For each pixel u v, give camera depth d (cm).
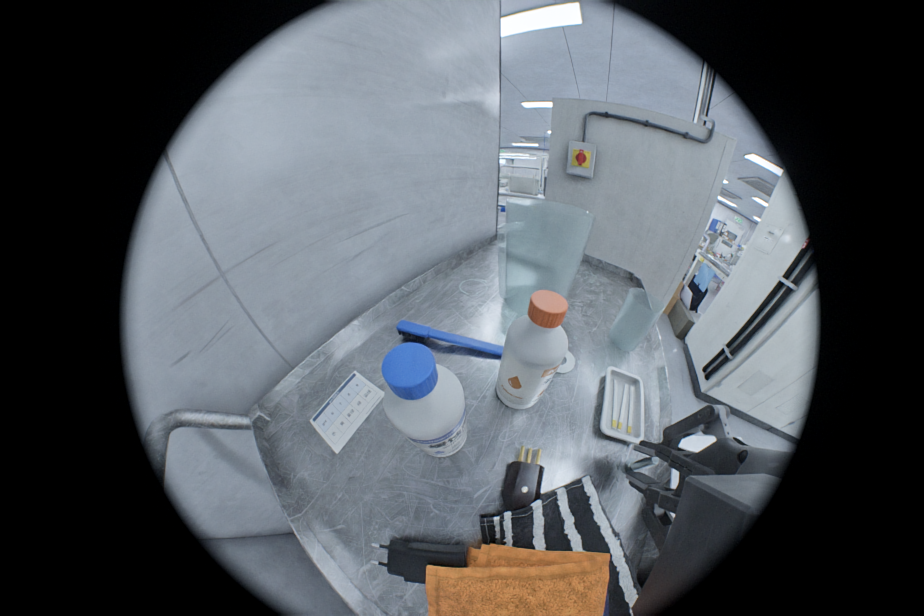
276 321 19.9
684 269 46.8
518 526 10.0
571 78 86.4
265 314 18.0
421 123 25.0
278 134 9.5
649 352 26.3
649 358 25.3
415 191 33.5
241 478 13.4
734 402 53.2
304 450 15.2
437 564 7.3
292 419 17.8
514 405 20.8
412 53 13.1
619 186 48.1
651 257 54.9
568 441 17.7
